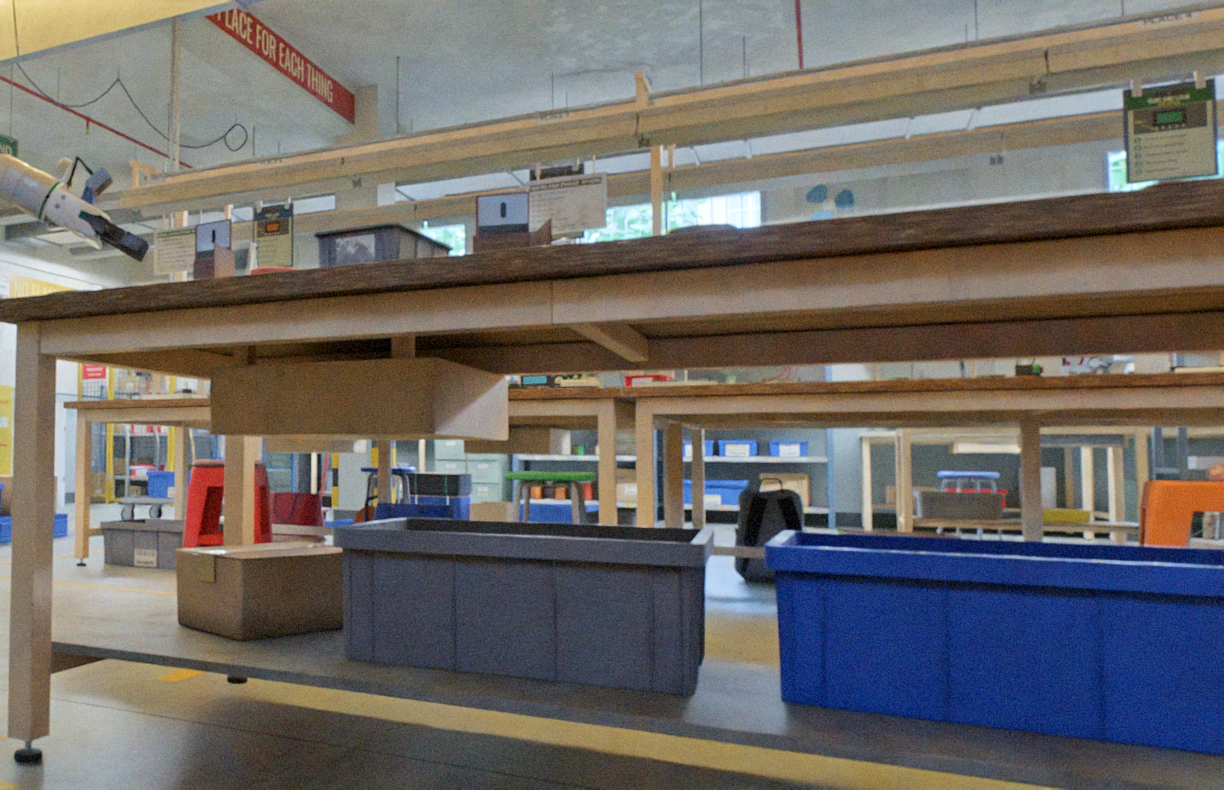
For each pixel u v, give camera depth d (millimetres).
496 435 1909
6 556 4990
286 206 5070
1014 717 1158
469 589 1451
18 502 1645
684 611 1320
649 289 1175
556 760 1660
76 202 1638
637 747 1741
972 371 7814
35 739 1620
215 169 4945
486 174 7728
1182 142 3358
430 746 1734
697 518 4771
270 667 1468
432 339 1869
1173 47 2993
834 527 7846
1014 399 2885
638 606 1346
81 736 1773
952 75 3275
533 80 7647
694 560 1305
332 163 4410
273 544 1939
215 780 1538
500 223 1419
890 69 3409
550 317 1231
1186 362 7206
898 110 3489
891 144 4127
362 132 7804
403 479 5390
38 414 1639
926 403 2990
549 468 9428
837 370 8292
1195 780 980
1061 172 7618
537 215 4133
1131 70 3170
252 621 1687
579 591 1381
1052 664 1141
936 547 1469
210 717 1913
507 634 1425
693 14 6498
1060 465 7534
